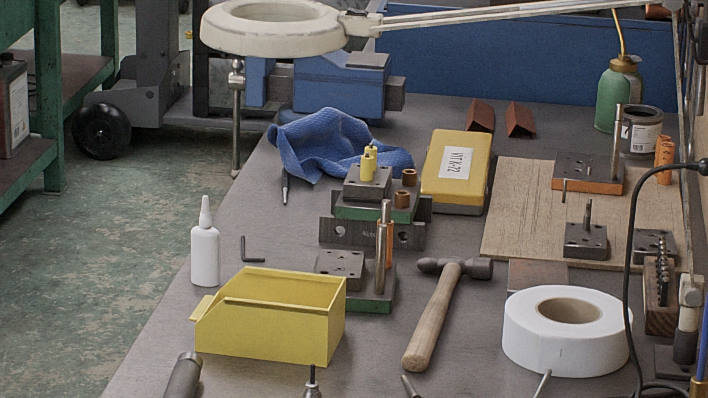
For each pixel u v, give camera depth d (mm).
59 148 4816
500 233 2377
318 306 2065
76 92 5228
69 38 6446
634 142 2718
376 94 2796
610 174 2545
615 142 2525
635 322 2131
